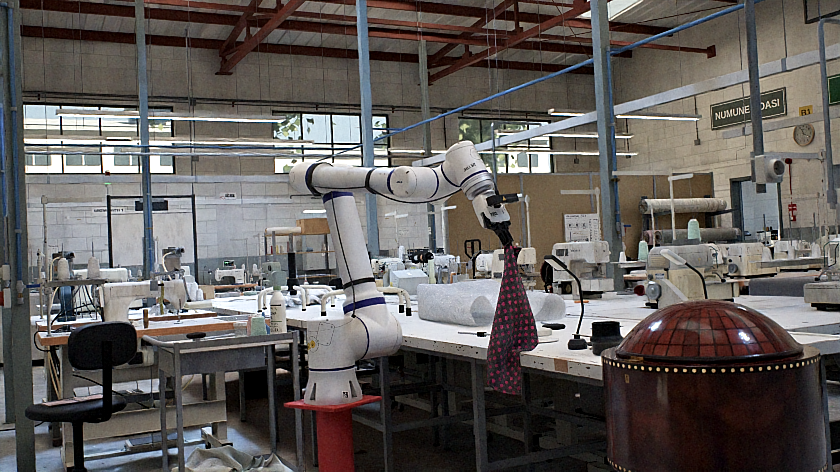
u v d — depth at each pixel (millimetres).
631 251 11478
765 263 3296
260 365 3501
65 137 10300
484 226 2539
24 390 3804
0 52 6134
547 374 2421
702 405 1510
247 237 13477
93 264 4118
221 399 4508
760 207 18671
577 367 2208
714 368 1504
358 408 5905
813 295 3185
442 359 4525
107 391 3569
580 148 16678
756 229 18790
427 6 12654
